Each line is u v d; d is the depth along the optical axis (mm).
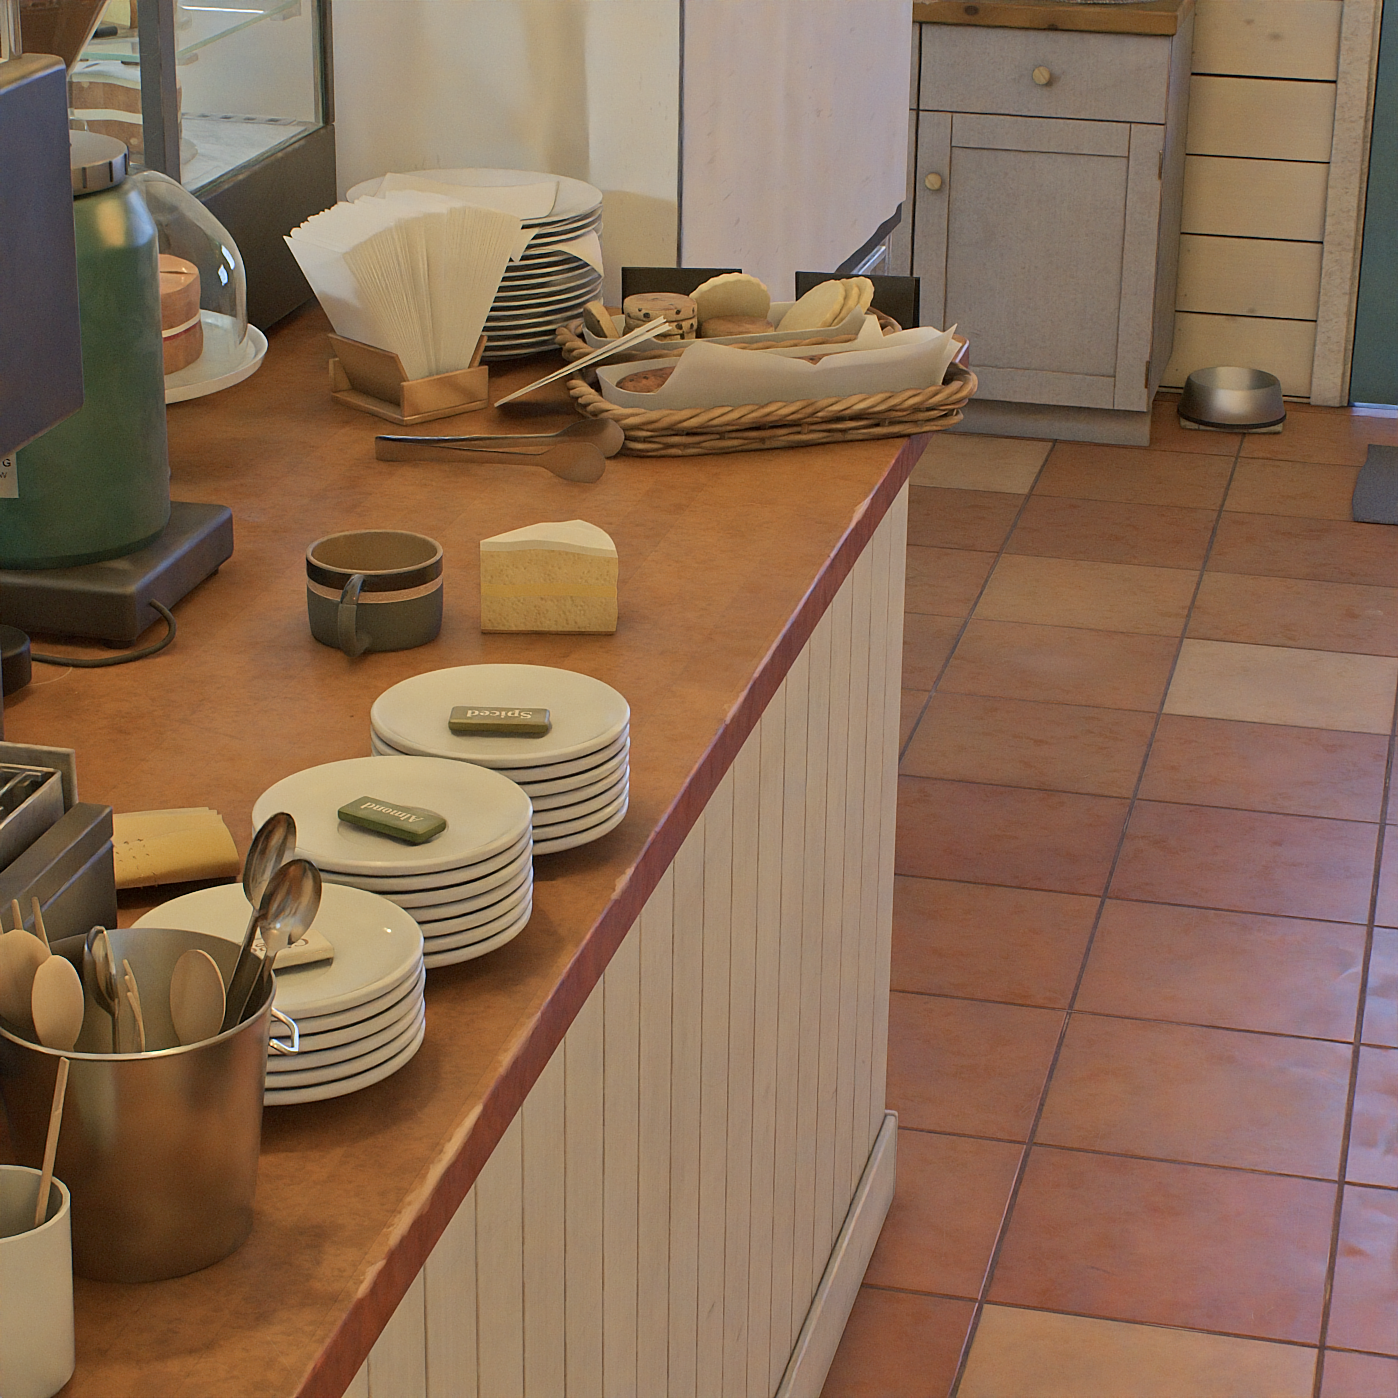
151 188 2793
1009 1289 3277
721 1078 2542
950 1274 3302
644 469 2716
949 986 3915
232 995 1554
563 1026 1833
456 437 2733
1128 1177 3491
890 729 3193
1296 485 5813
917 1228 3385
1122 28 5685
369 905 1745
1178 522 5604
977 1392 3103
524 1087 1762
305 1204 1586
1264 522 5612
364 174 3316
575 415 2862
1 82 1495
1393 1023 3840
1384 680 4904
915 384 2818
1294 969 3972
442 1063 1724
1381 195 6142
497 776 1883
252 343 2669
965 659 4961
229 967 1571
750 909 2590
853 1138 3213
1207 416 6119
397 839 1831
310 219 2807
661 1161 2357
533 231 2940
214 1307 1498
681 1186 2434
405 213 2792
